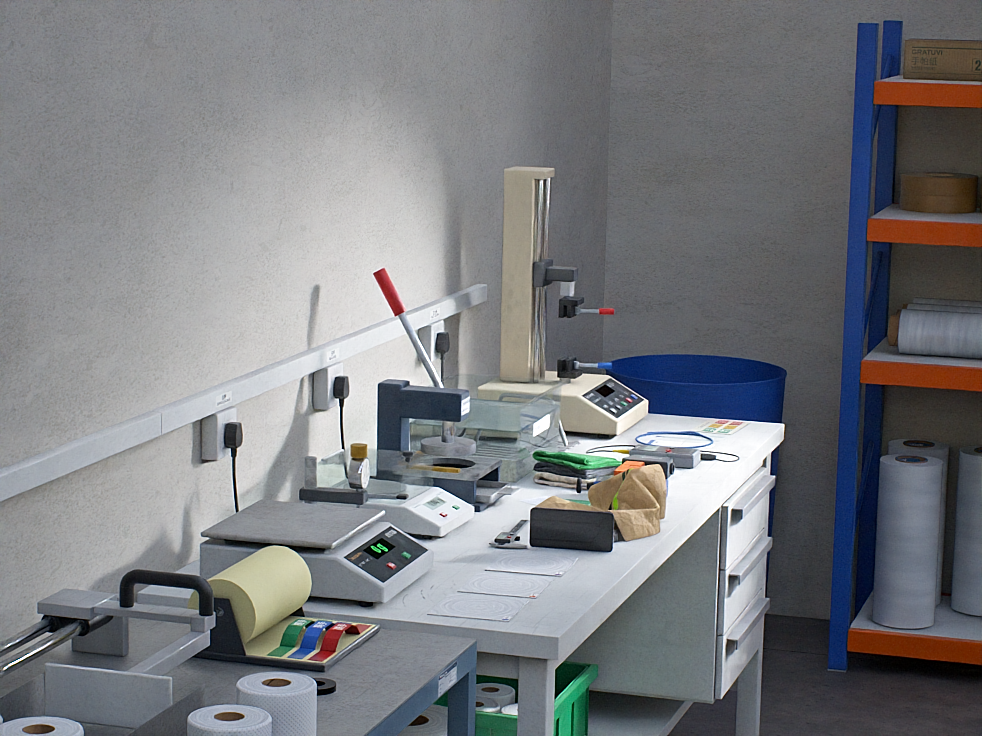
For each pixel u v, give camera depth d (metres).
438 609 4.013
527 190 5.583
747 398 6.445
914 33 6.684
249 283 4.492
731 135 6.882
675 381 6.898
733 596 5.409
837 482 6.414
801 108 6.810
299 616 3.916
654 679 5.381
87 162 3.823
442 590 4.145
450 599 4.078
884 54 6.658
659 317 7.029
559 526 4.453
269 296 4.591
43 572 3.777
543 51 6.272
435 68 5.441
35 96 3.643
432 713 4.855
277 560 3.832
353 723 3.407
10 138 3.578
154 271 4.091
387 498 4.405
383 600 4.005
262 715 3.113
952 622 6.565
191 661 3.692
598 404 5.535
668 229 6.980
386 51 5.122
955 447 6.827
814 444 6.949
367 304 5.119
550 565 4.325
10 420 3.639
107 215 3.905
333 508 4.277
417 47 5.313
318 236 4.816
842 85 6.766
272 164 4.559
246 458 4.538
